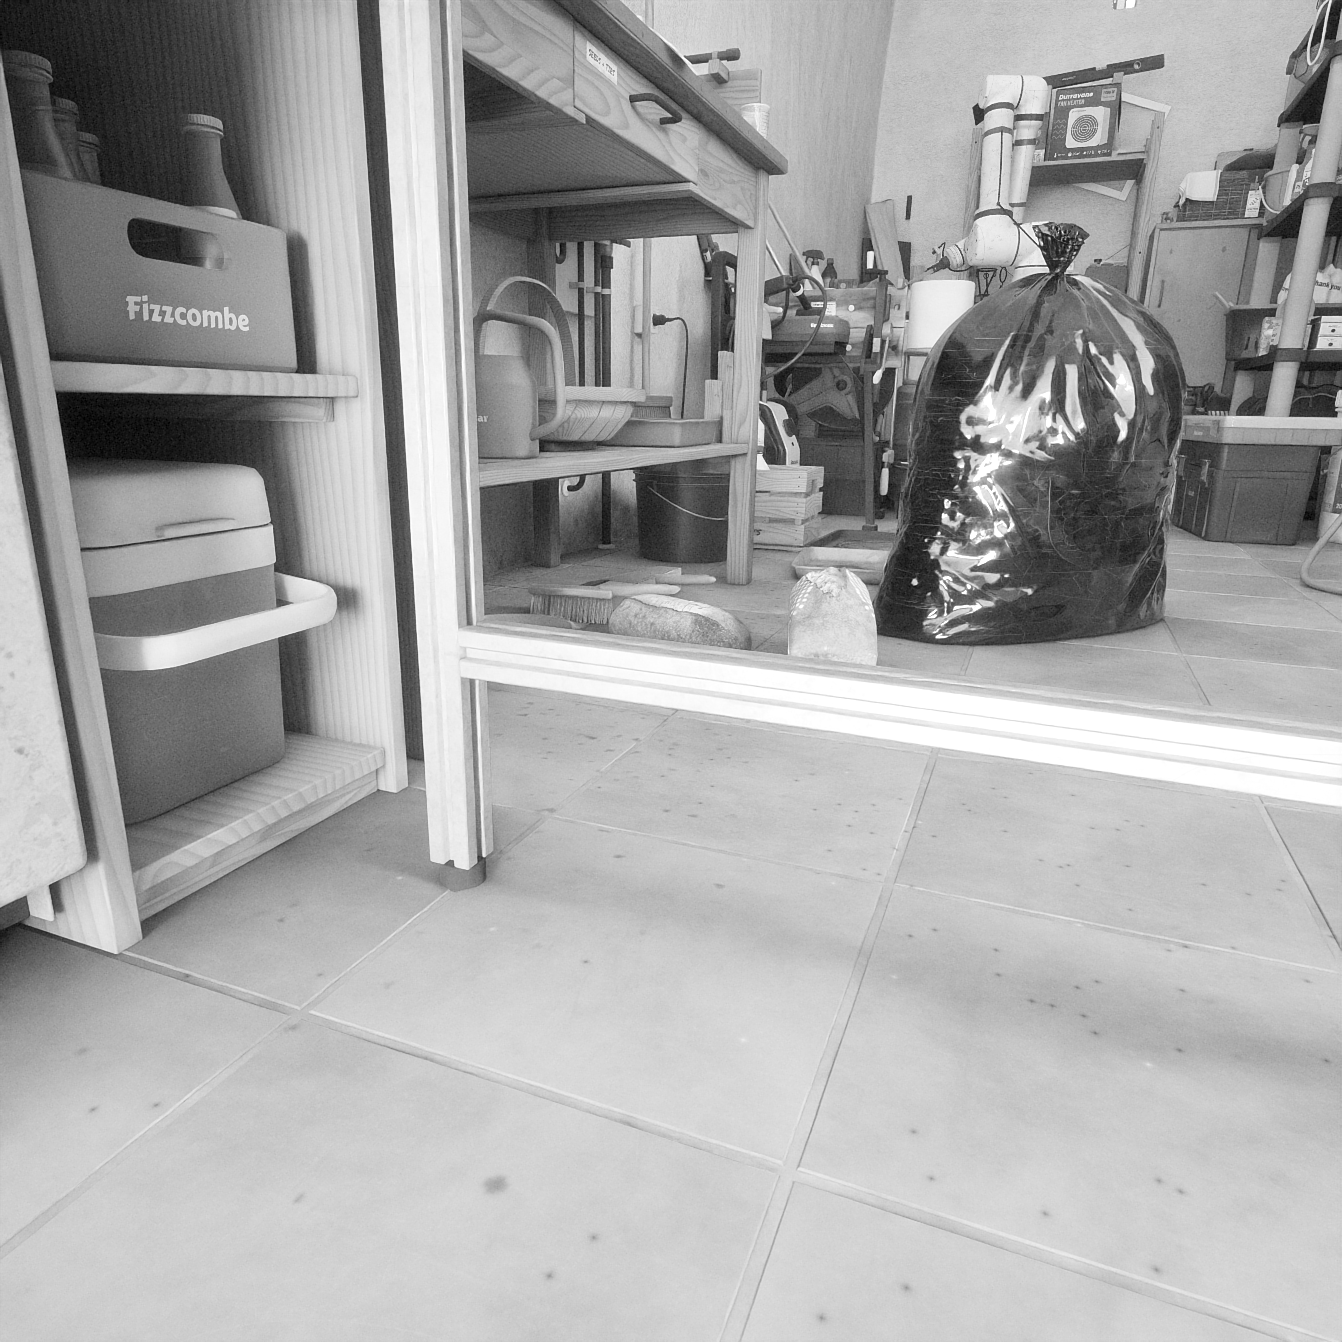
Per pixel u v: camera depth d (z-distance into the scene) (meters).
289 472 0.870
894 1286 0.412
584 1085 0.531
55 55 0.851
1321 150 3.229
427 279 0.613
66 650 0.585
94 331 0.620
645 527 2.334
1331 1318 0.401
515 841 0.829
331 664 0.910
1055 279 1.561
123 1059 0.545
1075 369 1.440
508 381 1.245
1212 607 1.888
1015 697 0.536
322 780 0.833
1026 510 1.493
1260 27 4.602
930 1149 0.489
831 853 0.814
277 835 0.805
